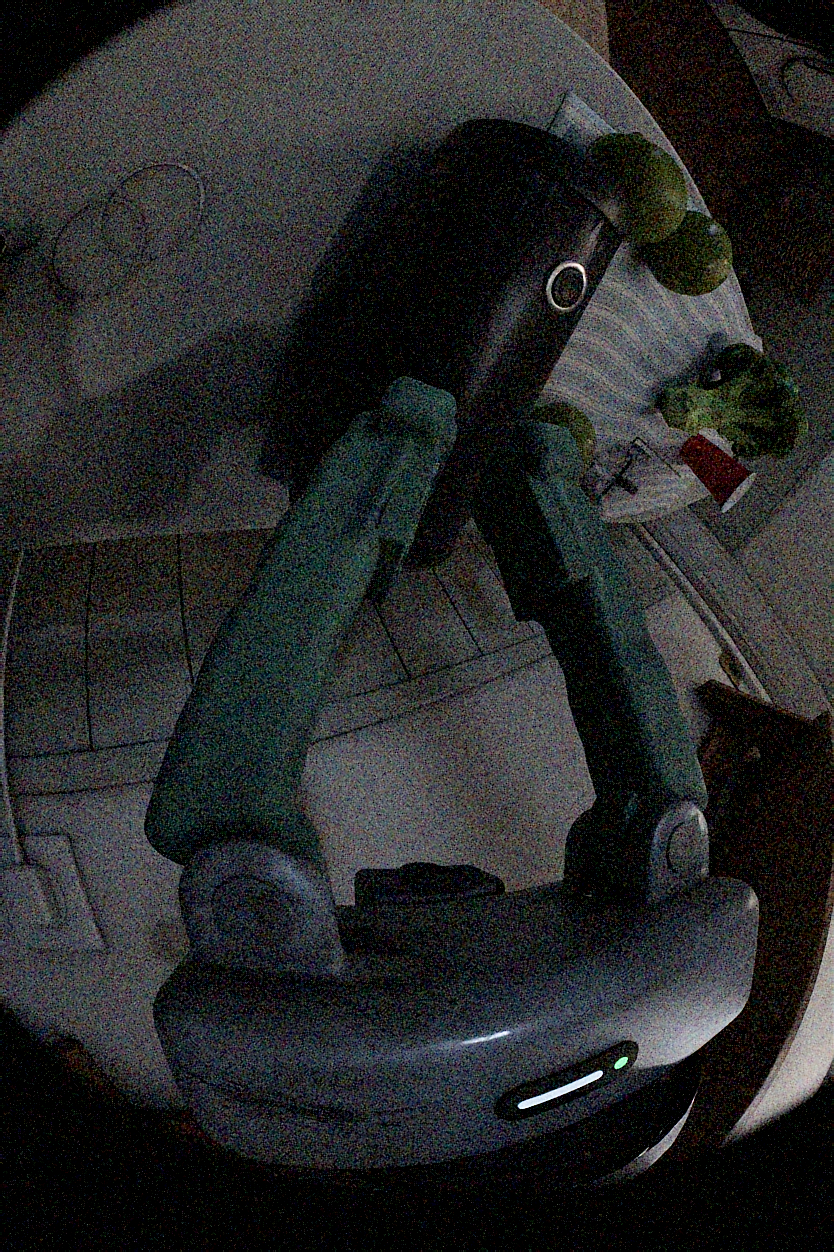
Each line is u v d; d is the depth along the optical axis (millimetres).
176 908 119
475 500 95
